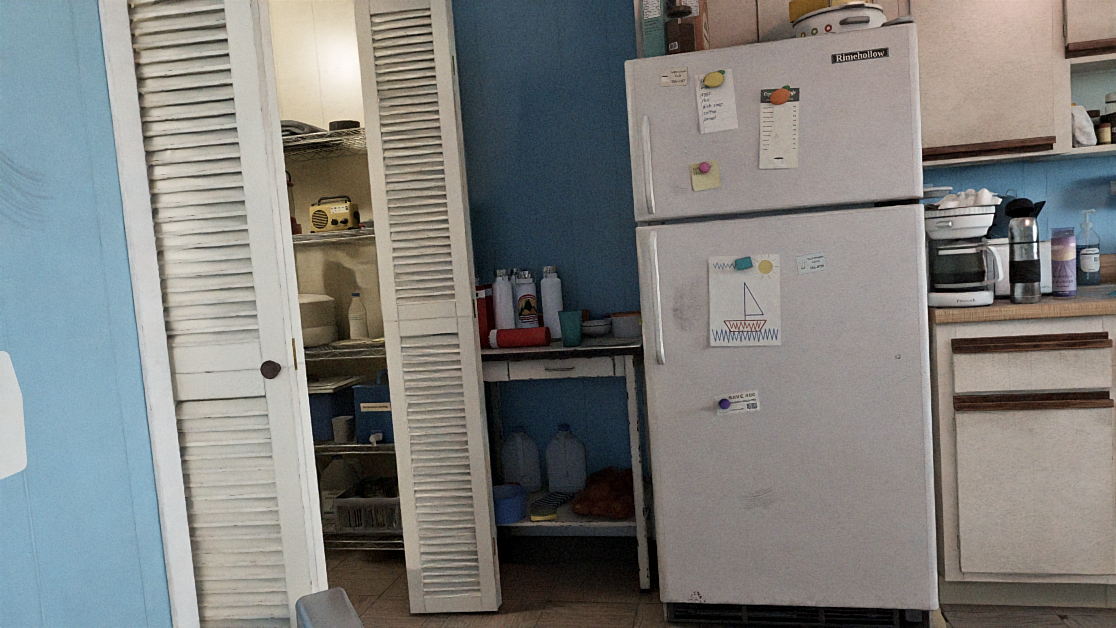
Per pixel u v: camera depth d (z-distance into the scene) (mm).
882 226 2001
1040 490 2150
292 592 1427
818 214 2034
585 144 2966
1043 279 2302
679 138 2094
